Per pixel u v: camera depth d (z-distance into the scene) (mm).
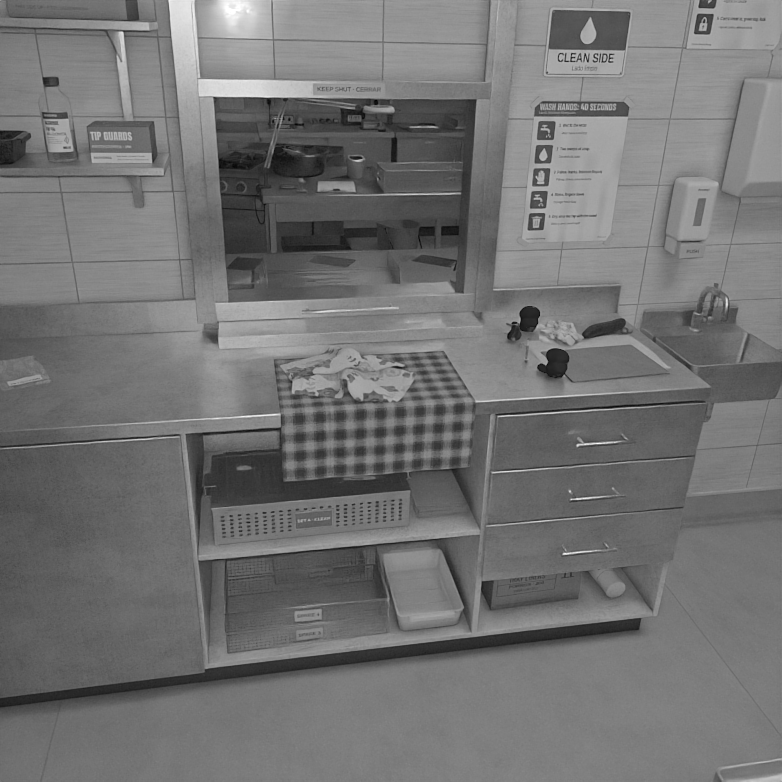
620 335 2444
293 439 1942
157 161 2036
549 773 2073
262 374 2117
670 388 2100
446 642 2436
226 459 2282
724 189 2500
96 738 2139
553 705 2278
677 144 2436
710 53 2334
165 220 2250
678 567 2870
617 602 2512
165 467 1917
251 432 2568
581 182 2430
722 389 2457
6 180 2129
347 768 2071
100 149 1975
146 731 2162
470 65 2222
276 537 2137
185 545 2024
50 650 2087
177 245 2287
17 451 1828
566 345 2358
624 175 2448
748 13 2302
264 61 2119
